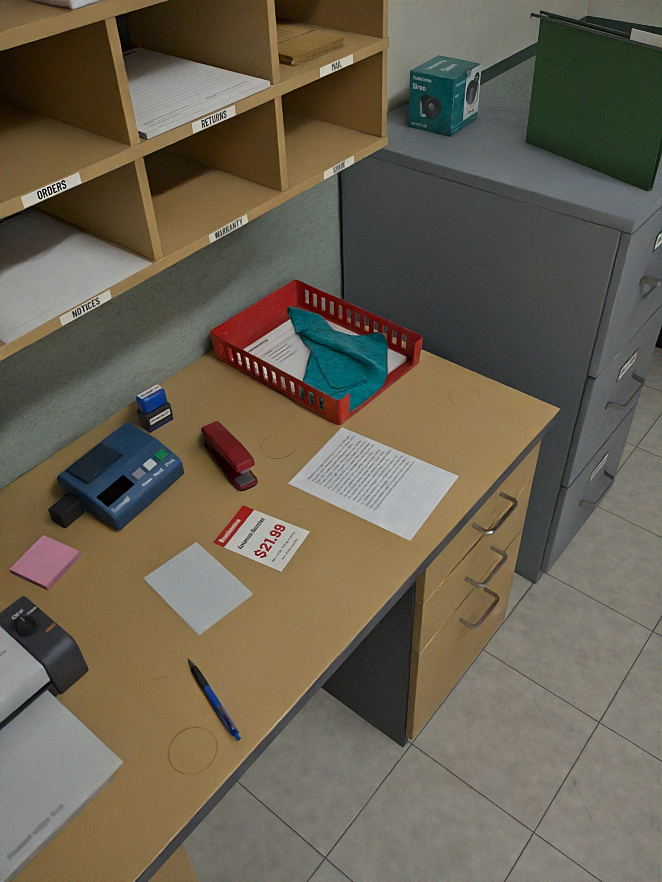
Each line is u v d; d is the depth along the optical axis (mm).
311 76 1084
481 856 1570
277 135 1084
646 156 1383
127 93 869
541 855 1568
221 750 984
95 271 987
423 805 1647
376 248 1757
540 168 1499
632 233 1362
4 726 982
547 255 1483
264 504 1291
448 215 1580
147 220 966
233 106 994
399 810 1641
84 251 1026
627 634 1936
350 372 1521
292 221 1660
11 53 954
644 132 1365
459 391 1491
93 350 1377
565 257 1461
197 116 957
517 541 1690
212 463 1366
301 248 1723
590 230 1398
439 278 1687
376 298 1846
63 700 1041
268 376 1492
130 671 1070
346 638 1098
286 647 1091
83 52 864
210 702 1033
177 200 1130
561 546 2012
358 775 1698
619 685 1836
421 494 1296
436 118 1617
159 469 1301
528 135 1578
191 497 1308
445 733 1762
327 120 1329
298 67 1089
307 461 1363
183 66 1081
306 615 1129
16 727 979
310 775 1701
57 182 843
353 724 1785
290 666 1069
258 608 1140
